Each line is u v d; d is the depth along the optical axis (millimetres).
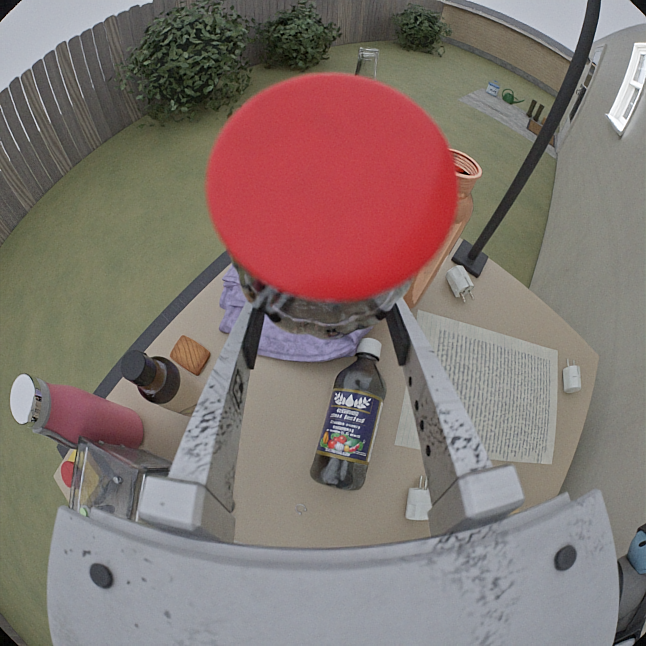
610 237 720
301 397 401
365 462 317
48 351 1259
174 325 435
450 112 2544
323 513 336
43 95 1079
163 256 1547
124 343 1320
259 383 406
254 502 338
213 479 63
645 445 243
